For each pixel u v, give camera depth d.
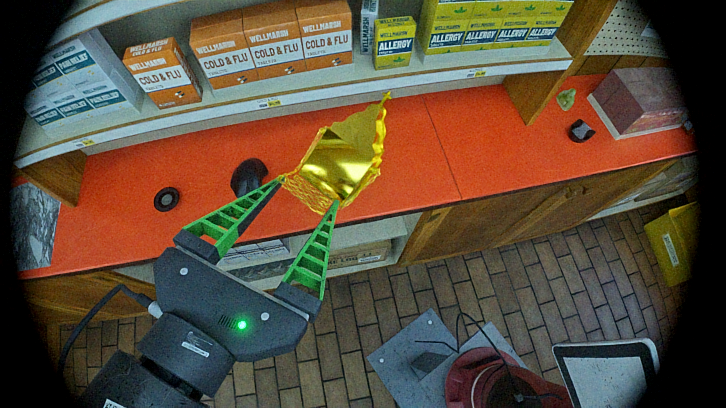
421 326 1.396
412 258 1.277
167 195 0.682
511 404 0.385
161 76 0.452
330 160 0.329
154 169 0.730
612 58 0.824
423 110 0.803
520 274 1.506
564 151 0.749
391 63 0.539
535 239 1.584
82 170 0.723
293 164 0.733
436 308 1.442
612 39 0.723
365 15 0.490
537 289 1.472
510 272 1.511
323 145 0.328
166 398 0.152
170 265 0.224
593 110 0.812
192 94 0.499
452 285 1.487
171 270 0.221
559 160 0.737
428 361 1.148
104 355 1.328
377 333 1.396
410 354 1.345
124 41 0.509
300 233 0.679
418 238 1.002
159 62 0.429
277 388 1.295
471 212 0.878
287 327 0.214
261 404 1.266
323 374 1.322
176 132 0.763
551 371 1.307
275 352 0.212
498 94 0.829
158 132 0.746
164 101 0.499
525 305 1.440
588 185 0.887
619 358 0.249
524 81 0.746
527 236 1.409
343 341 1.382
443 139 0.763
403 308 1.443
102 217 0.675
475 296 1.463
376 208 0.683
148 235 0.656
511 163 0.733
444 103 0.813
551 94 0.670
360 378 1.315
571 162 0.735
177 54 0.436
